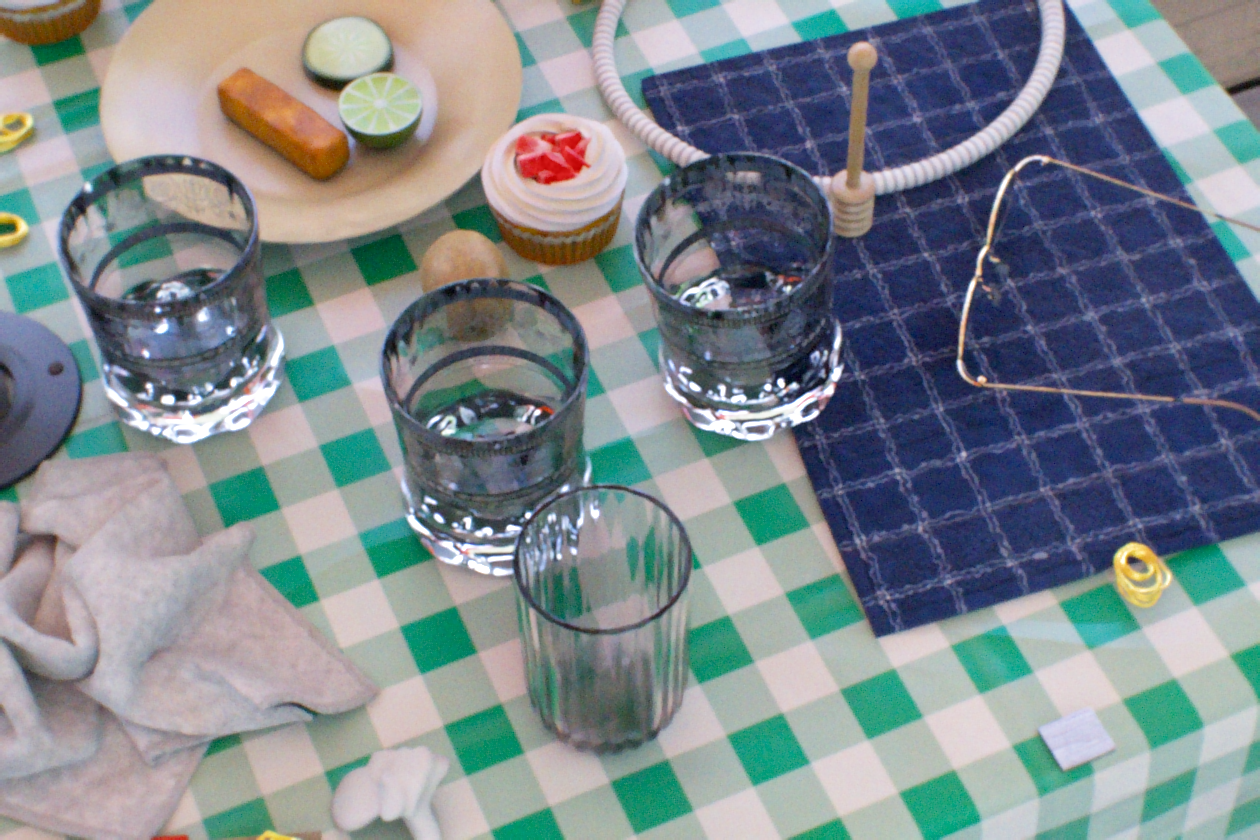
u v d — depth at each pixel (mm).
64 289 1046
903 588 938
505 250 1056
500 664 925
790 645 929
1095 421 987
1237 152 1086
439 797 891
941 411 991
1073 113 1096
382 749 904
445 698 917
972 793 888
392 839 880
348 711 914
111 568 889
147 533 920
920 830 880
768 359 938
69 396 1004
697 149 1085
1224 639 928
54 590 917
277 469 984
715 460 984
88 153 1096
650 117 1106
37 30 1130
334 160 1068
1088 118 1094
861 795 888
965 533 954
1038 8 1140
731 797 889
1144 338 1015
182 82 1110
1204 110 1103
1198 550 954
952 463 975
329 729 909
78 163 1092
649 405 1002
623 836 879
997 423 987
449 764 872
